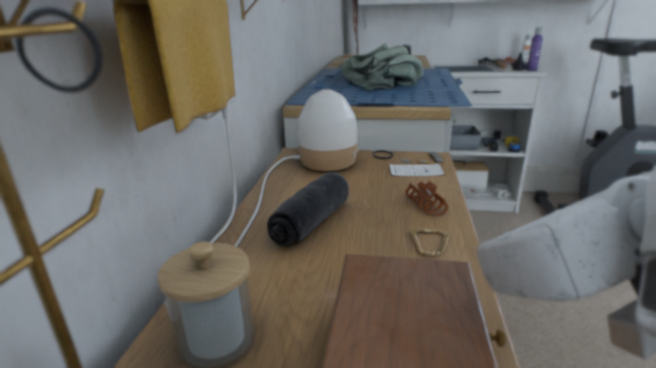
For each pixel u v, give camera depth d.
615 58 2.194
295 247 0.592
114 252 0.463
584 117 2.338
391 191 0.756
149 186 0.524
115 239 0.463
